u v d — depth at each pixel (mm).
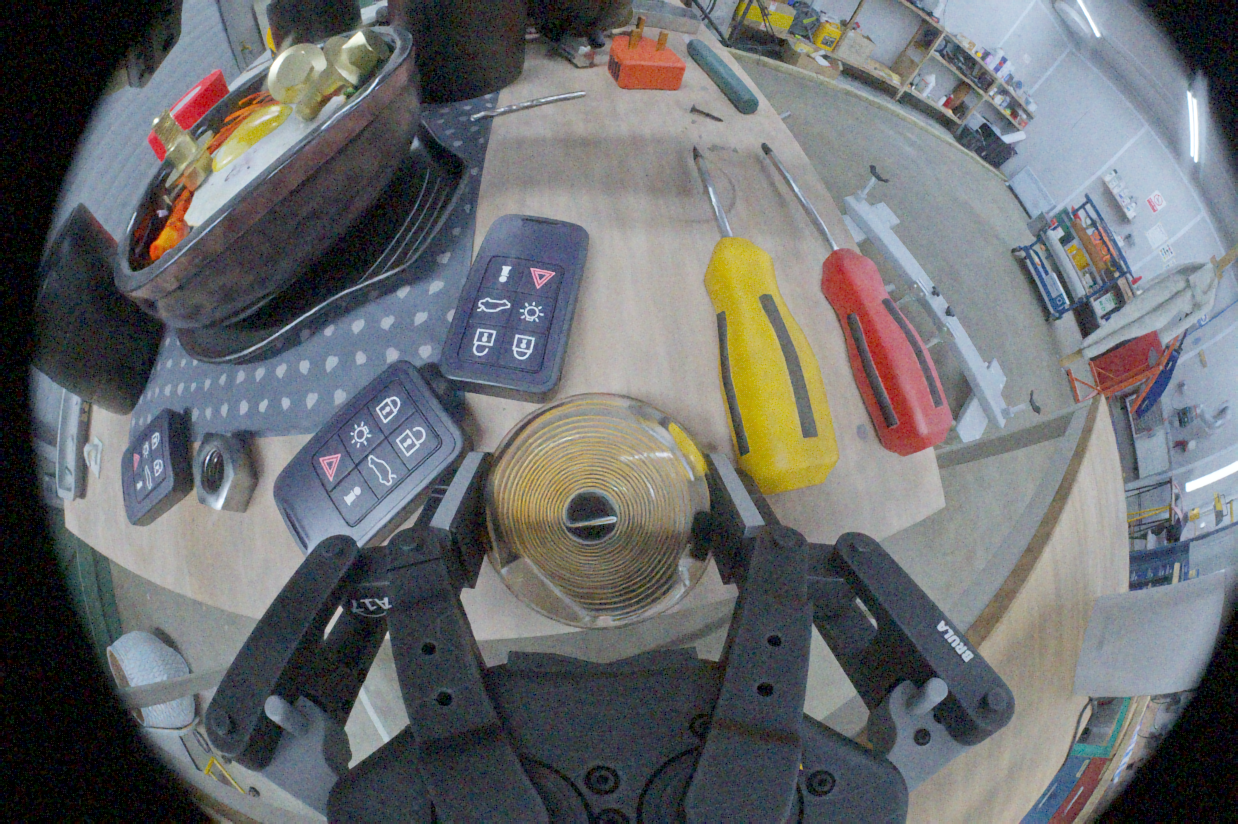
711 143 206
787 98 1906
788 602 54
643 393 139
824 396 118
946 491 1107
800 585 63
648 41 213
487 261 128
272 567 81
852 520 139
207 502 68
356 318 122
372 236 129
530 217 139
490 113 175
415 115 110
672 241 168
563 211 162
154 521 57
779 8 1768
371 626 57
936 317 1141
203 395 89
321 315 118
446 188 145
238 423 93
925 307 1170
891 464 152
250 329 101
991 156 2938
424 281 134
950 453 415
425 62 143
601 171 177
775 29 1961
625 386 138
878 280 155
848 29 1921
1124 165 1256
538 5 180
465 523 78
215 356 85
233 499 77
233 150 65
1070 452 176
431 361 124
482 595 103
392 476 96
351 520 88
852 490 143
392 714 541
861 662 57
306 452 90
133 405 63
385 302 127
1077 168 1973
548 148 176
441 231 143
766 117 239
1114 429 2001
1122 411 1958
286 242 77
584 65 215
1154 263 1265
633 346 145
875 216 1241
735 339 126
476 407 124
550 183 167
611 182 175
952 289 1555
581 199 167
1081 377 1912
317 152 68
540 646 718
